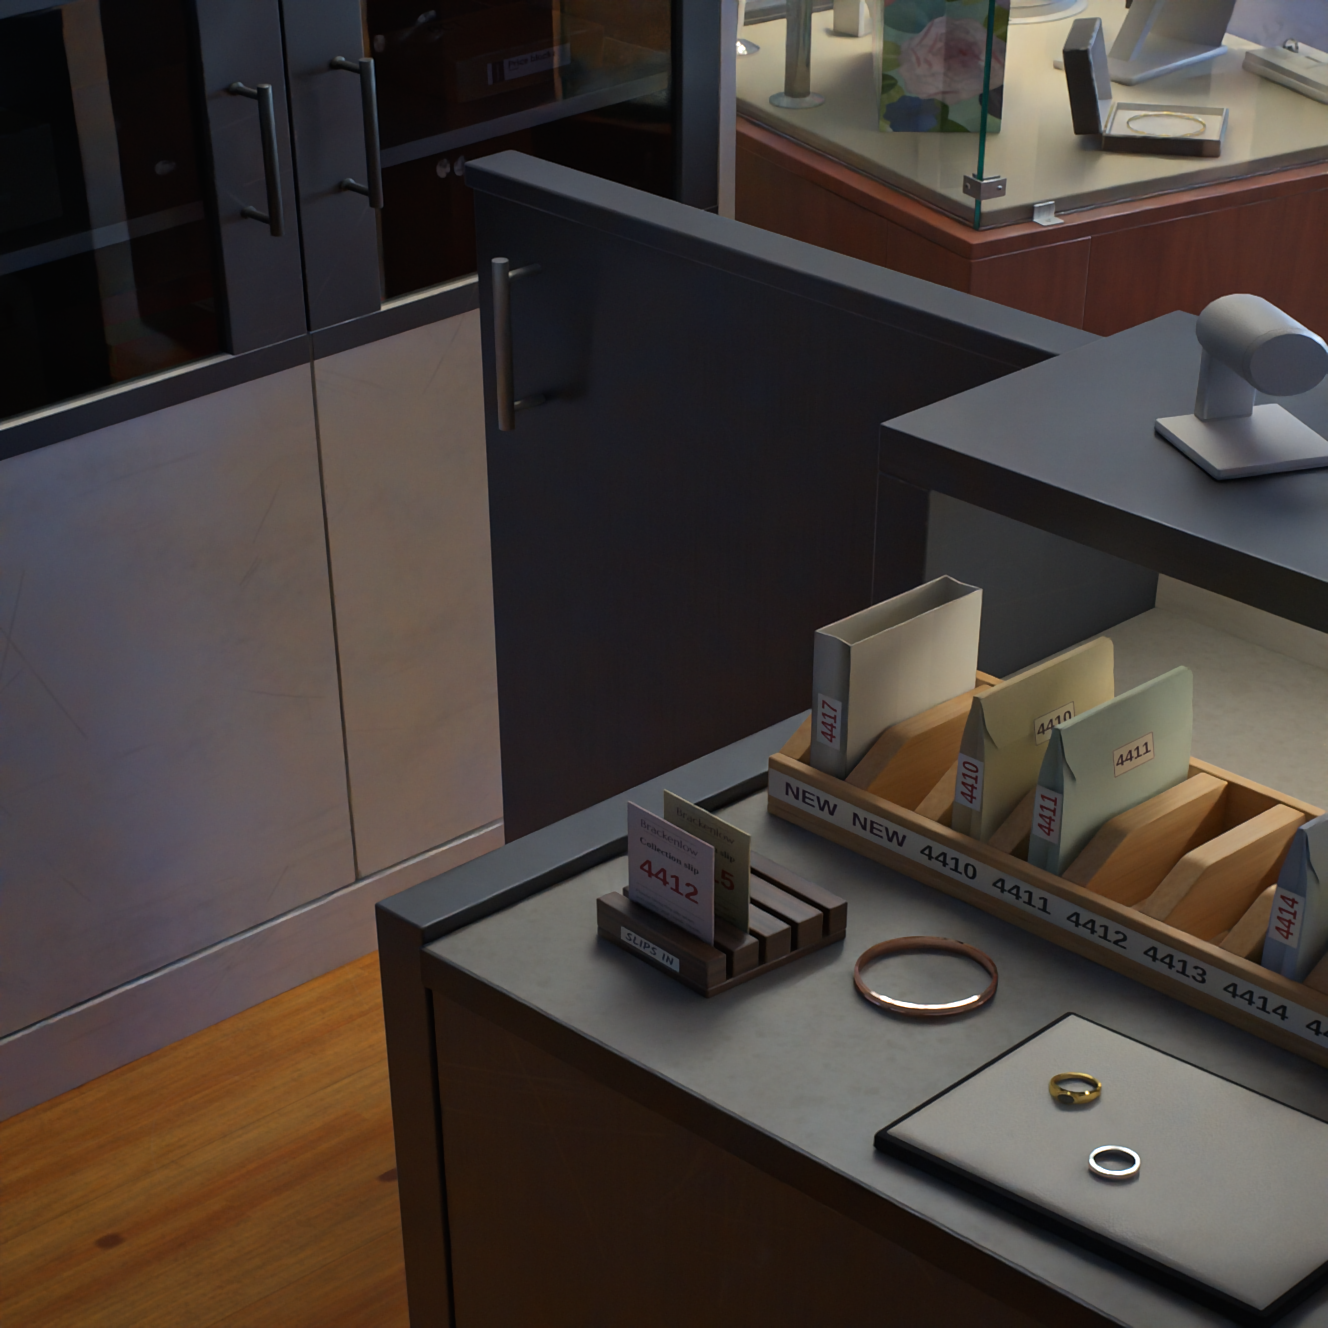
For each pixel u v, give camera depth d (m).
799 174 2.755
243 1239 2.531
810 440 2.056
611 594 2.289
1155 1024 1.526
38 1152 2.631
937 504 1.701
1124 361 1.764
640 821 1.540
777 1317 1.533
